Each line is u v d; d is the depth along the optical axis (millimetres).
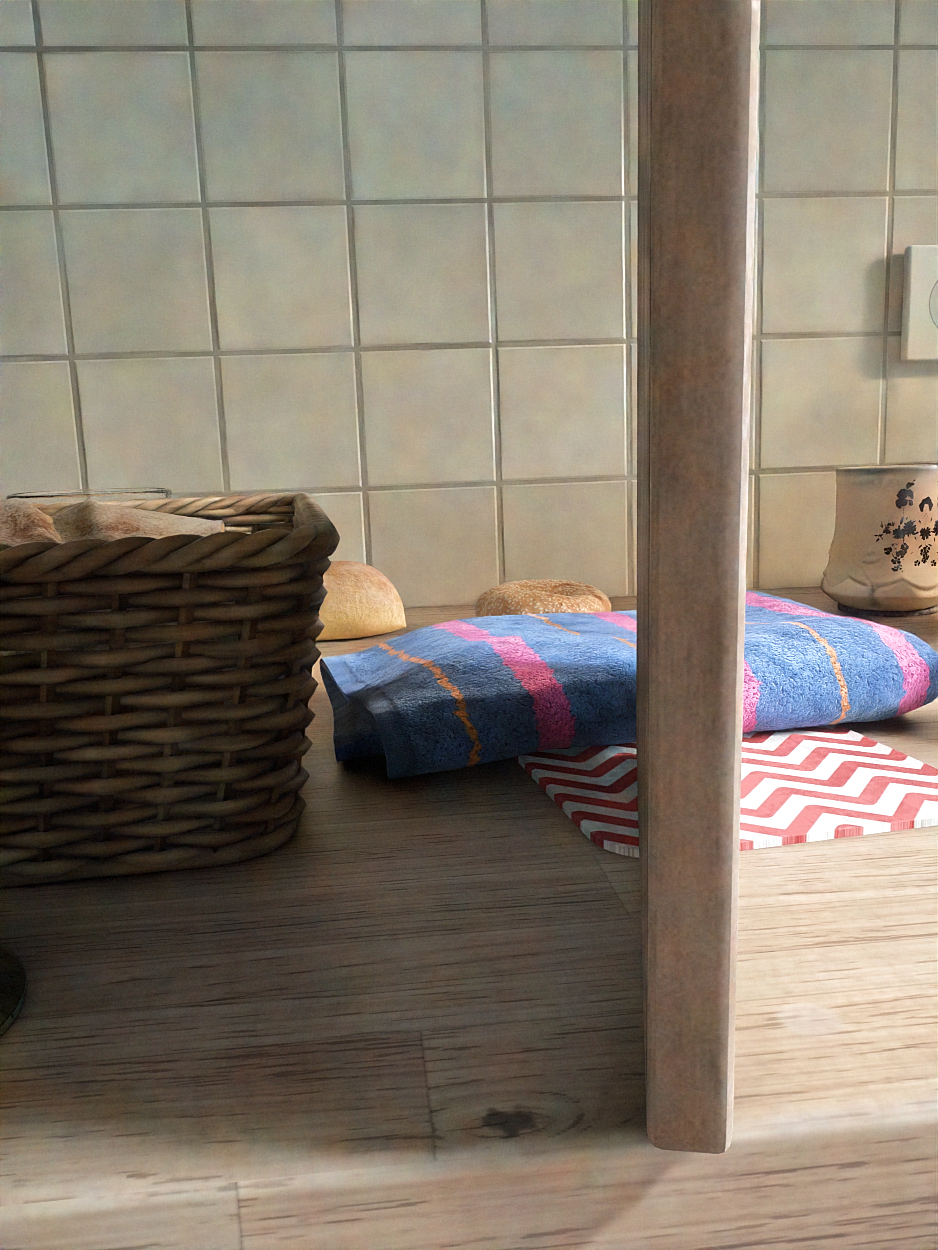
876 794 337
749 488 793
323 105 713
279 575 280
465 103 722
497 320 751
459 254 740
